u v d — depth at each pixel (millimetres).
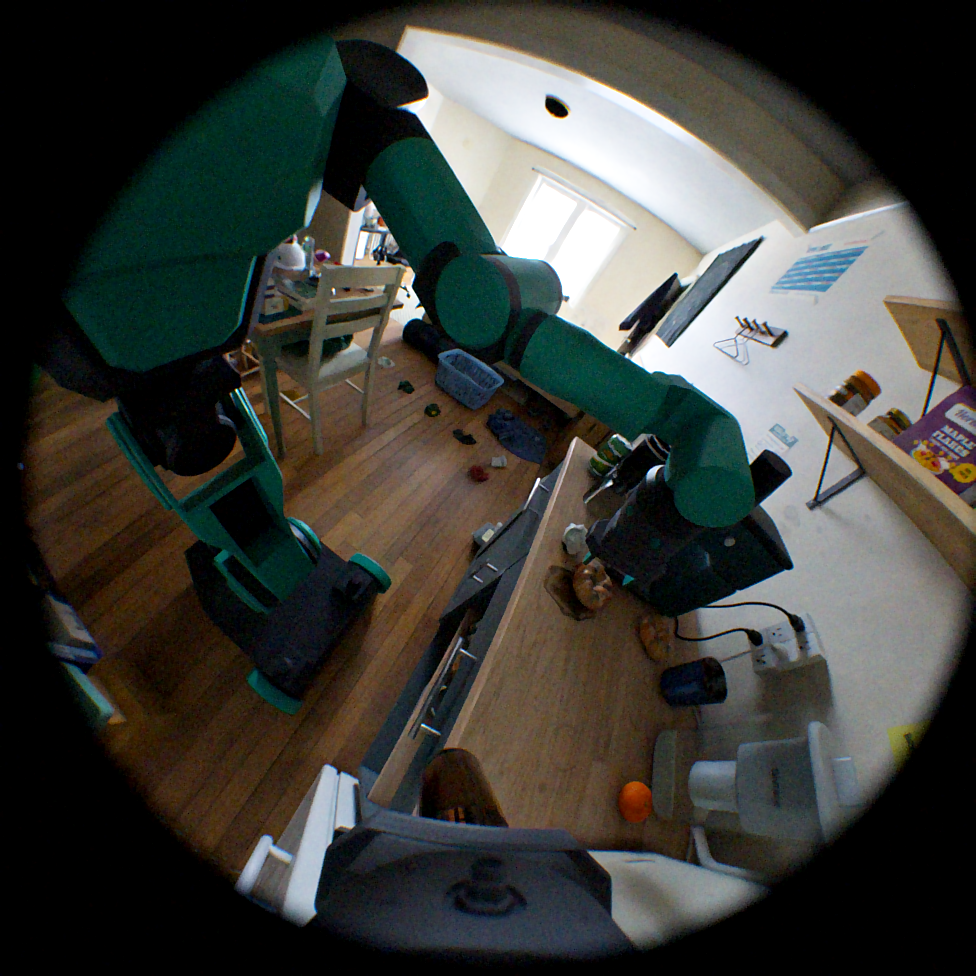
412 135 160
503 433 2129
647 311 3245
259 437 335
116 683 344
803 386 440
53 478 493
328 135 121
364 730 744
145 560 638
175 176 64
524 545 621
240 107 61
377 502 1335
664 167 1787
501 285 180
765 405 786
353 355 1230
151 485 213
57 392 594
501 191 3634
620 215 3313
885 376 381
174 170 61
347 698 785
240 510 362
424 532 1366
